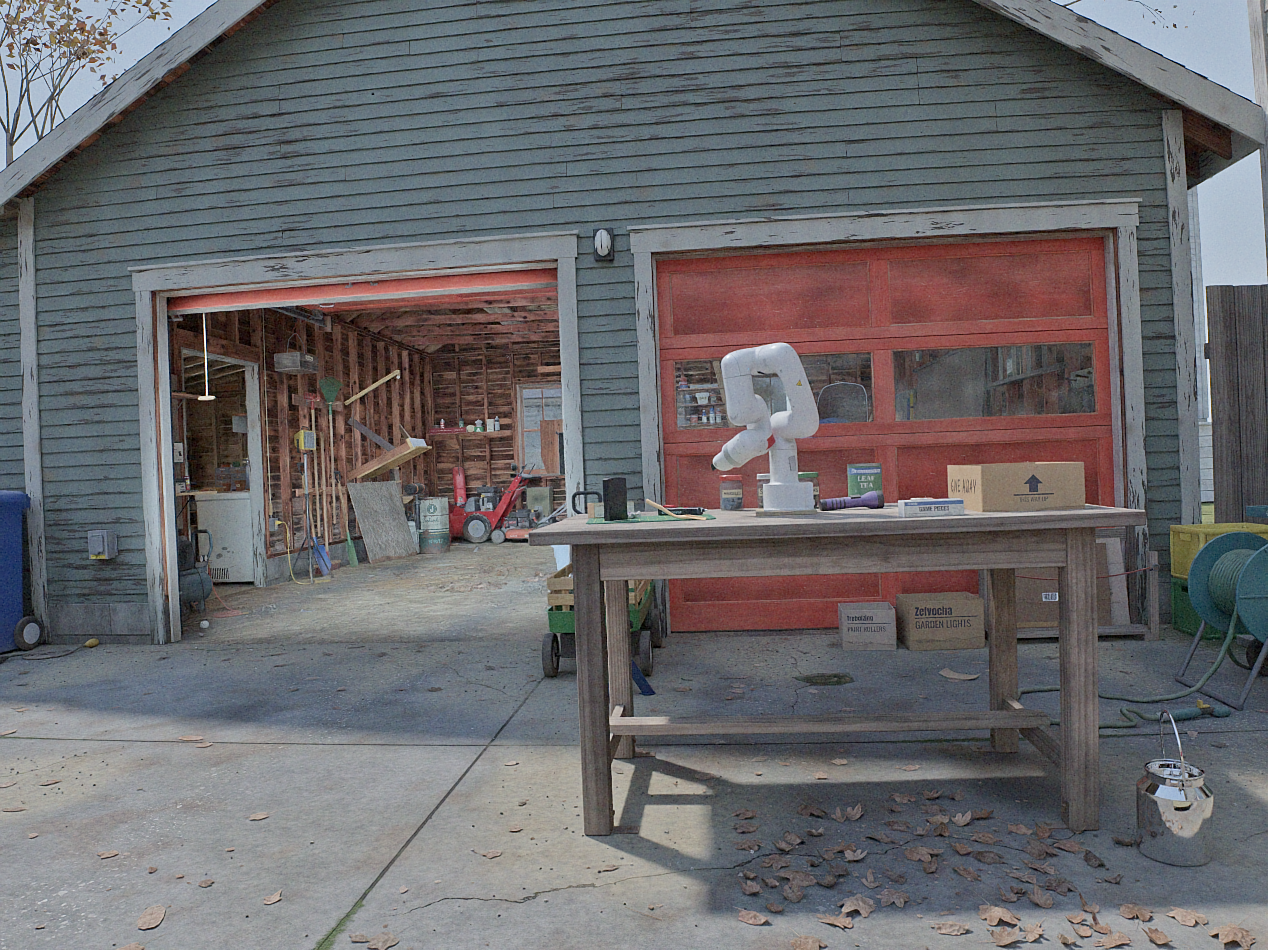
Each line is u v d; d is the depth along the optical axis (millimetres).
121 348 4871
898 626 4202
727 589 4650
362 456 9731
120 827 2226
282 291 4972
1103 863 1820
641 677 3439
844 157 4431
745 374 2265
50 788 2524
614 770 2572
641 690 3439
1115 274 4323
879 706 3126
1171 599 4156
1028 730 2336
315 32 4711
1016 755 2536
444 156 4652
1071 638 1987
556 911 1749
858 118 4413
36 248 4916
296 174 4739
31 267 4893
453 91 4632
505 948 1613
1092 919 1603
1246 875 1719
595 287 4575
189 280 4783
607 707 2146
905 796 2257
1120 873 1775
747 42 4469
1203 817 1776
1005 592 2551
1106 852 1876
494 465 11946
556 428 11768
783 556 2064
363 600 6366
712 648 4255
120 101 4582
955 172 4369
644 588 3958
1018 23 4326
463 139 4639
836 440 4565
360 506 9152
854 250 4539
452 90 4634
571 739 2898
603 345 4568
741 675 3686
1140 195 4274
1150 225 4273
